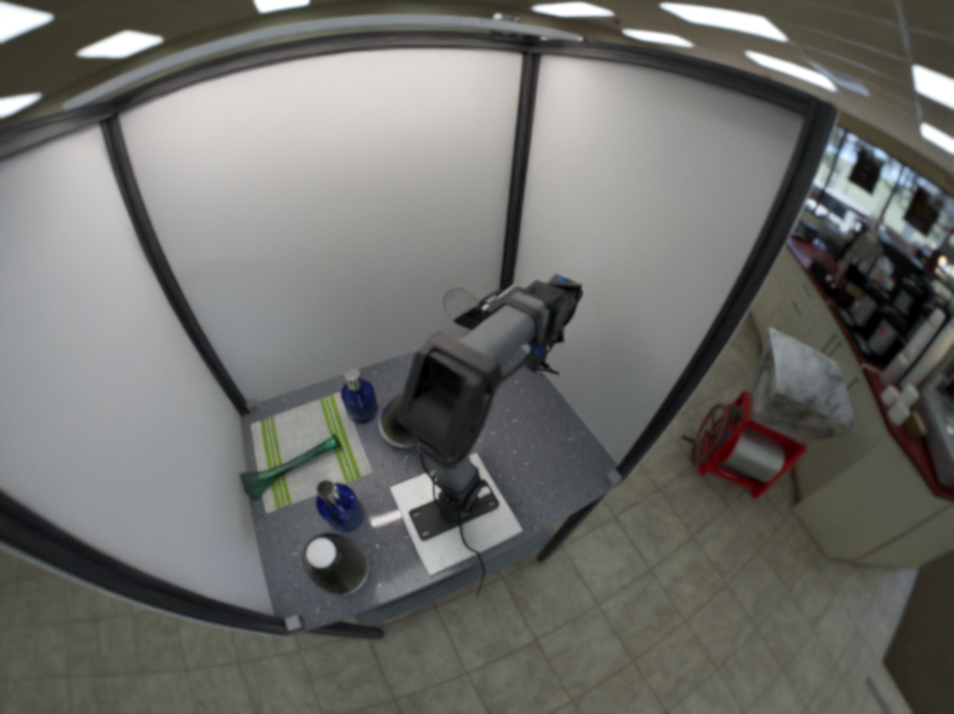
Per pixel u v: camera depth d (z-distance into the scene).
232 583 0.456
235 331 0.725
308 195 0.617
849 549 1.252
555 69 0.568
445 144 0.677
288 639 1.125
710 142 0.387
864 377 1.284
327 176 0.610
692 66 0.331
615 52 0.419
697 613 1.279
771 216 0.334
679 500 1.698
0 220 0.119
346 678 1.055
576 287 0.608
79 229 0.265
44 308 0.197
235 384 0.814
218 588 0.406
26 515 0.110
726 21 1.905
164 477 0.394
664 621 1.269
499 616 1.303
